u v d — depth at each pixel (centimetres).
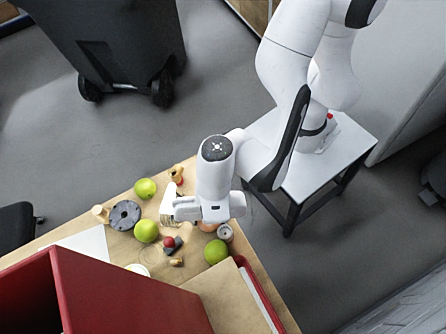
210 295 37.4
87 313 11.1
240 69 217.4
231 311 36.3
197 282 38.3
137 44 161.1
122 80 206.6
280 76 57.9
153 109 209.7
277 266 152.7
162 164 188.3
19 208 133.2
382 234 153.8
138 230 85.9
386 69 120.5
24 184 193.5
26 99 228.9
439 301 87.6
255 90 206.9
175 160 188.6
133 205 91.4
